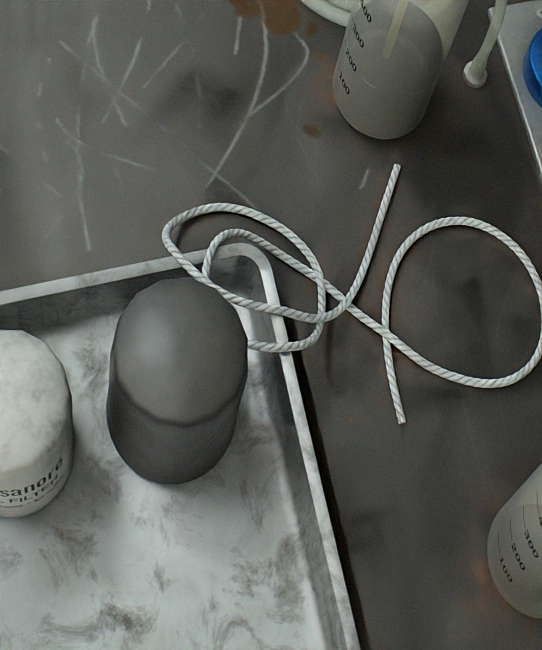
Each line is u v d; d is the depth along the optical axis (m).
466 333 0.886
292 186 0.908
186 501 0.806
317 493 0.788
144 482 0.806
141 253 0.869
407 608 0.804
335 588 0.766
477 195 0.931
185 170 0.899
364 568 0.809
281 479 0.821
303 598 0.794
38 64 0.913
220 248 0.842
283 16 0.962
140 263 0.828
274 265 0.882
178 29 0.944
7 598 0.764
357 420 0.848
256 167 0.910
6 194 0.870
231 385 0.737
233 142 0.914
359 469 0.835
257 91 0.934
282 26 0.959
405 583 0.810
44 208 0.870
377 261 0.896
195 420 0.729
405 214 0.915
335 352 0.864
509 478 0.849
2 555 0.773
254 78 0.938
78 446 0.808
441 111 0.954
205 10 0.954
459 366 0.875
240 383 0.743
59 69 0.914
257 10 0.961
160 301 0.743
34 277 0.850
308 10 0.969
